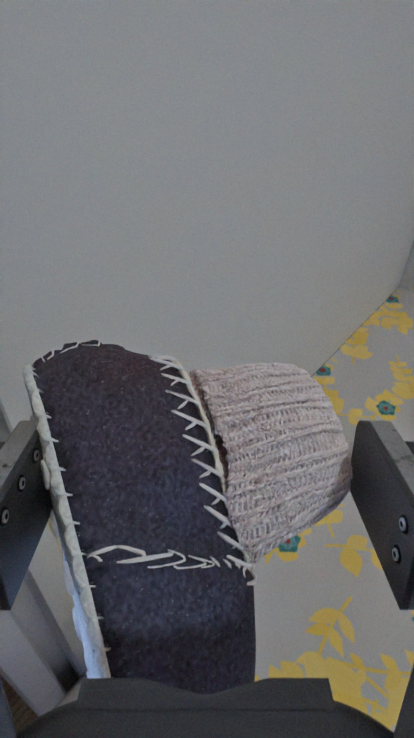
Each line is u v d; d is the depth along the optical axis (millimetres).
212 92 196
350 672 279
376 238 447
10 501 91
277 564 328
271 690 58
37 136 146
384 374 475
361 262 442
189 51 178
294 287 347
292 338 387
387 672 279
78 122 155
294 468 111
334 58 258
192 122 195
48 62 139
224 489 109
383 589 315
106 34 149
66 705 57
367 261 455
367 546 338
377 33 283
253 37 202
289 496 111
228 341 302
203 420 114
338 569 325
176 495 105
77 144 158
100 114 160
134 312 218
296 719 54
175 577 101
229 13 185
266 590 314
